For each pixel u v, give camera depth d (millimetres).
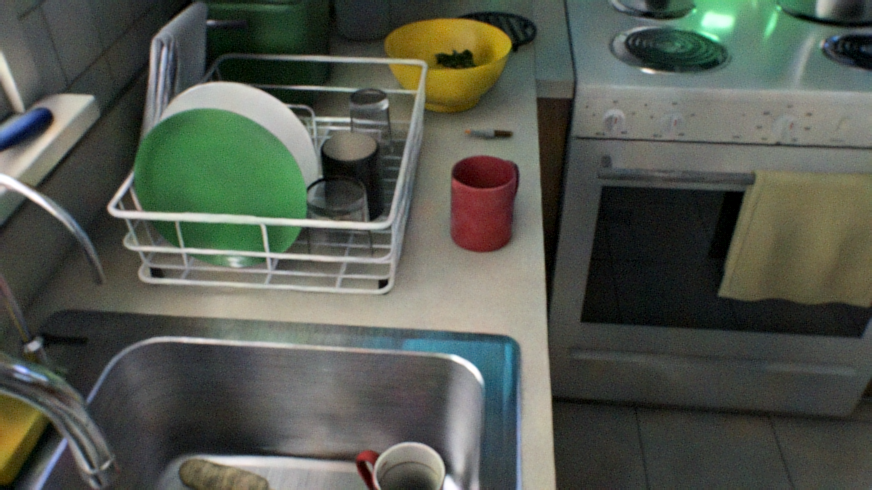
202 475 880
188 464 890
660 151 1406
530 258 942
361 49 1448
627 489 1720
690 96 1334
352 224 793
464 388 816
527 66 1383
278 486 903
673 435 1838
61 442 723
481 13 1545
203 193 865
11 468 675
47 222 907
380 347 818
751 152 1391
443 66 1294
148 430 876
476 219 919
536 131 1194
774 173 1353
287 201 856
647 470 1760
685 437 1833
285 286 866
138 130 1127
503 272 921
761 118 1353
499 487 680
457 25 1309
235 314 865
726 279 1505
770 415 1885
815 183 1346
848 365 1712
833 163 1391
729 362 1721
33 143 811
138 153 831
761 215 1400
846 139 1364
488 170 964
